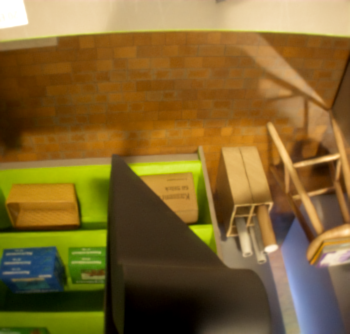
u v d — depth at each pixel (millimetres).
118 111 1764
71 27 415
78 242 1680
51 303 1823
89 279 1747
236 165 1918
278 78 1701
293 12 422
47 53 1505
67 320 1433
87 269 1677
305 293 2360
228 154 1962
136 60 1577
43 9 394
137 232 78
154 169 1915
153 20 419
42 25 408
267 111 1840
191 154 2001
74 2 393
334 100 1817
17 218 2000
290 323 4162
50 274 1598
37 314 1406
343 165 1693
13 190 1863
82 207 2083
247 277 57
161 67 1613
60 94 1661
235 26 433
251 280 56
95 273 1709
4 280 1619
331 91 1775
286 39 1553
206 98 1755
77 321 1445
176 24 426
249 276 57
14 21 398
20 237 1621
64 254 1745
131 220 82
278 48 1584
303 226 1797
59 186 1908
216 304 52
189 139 1932
